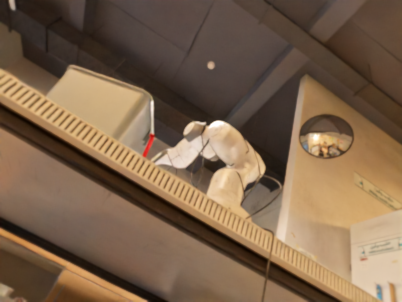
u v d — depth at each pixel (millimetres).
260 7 2911
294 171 2629
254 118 4637
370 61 3337
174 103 4130
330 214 2574
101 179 546
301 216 2385
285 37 3060
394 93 3530
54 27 3777
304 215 2408
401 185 3475
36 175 785
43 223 1208
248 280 852
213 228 609
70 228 1110
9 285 1802
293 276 658
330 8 2787
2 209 1280
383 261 2080
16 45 5037
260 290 889
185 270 1002
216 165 5973
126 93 777
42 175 768
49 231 1290
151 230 802
